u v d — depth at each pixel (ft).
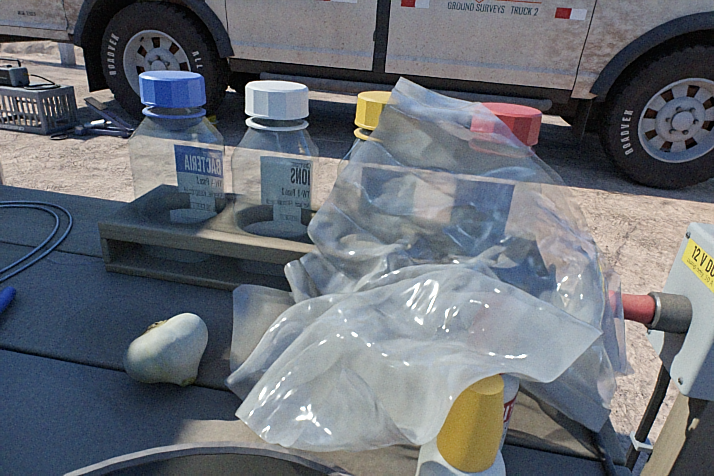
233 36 9.248
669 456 1.723
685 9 7.766
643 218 7.587
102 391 0.890
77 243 1.401
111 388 0.898
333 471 0.606
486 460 0.555
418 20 8.520
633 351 4.399
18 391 0.876
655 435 3.495
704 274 1.434
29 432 0.797
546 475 0.792
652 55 8.521
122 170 7.897
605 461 0.804
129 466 0.600
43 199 1.673
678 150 8.962
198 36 9.393
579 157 10.904
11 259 1.291
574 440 0.862
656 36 7.890
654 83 8.347
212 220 1.255
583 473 0.801
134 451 0.778
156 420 0.838
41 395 0.871
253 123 1.134
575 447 0.847
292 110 1.106
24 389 0.881
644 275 5.800
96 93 13.699
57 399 0.865
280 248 1.145
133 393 0.891
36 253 1.329
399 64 8.900
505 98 8.805
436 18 8.452
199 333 0.880
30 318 1.068
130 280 1.238
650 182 9.036
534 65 8.544
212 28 9.120
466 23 8.406
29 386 0.888
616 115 8.663
